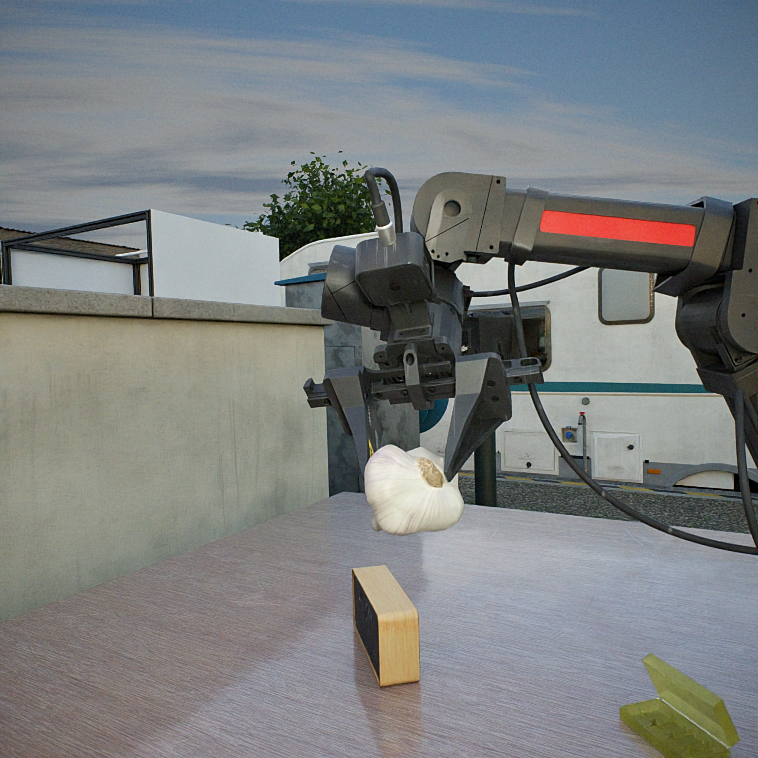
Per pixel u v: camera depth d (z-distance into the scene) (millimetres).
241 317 1533
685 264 486
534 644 703
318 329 1842
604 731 540
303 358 1780
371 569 747
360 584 703
